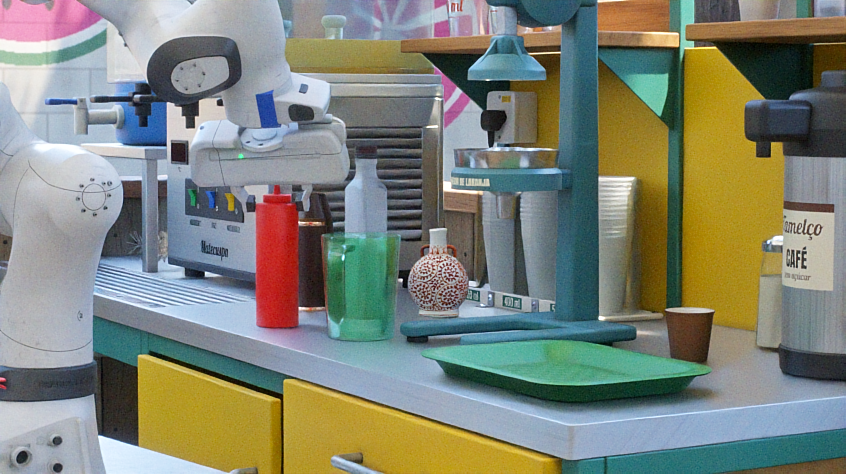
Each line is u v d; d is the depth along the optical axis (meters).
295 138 2.279
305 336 2.269
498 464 1.745
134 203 3.495
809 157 1.913
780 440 1.776
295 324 2.362
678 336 2.053
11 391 2.024
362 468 1.908
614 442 1.677
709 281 2.409
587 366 1.991
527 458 1.700
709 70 2.394
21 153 2.038
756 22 2.037
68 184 1.958
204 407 2.370
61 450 2.031
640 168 2.533
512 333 2.124
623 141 2.566
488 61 2.153
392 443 1.928
